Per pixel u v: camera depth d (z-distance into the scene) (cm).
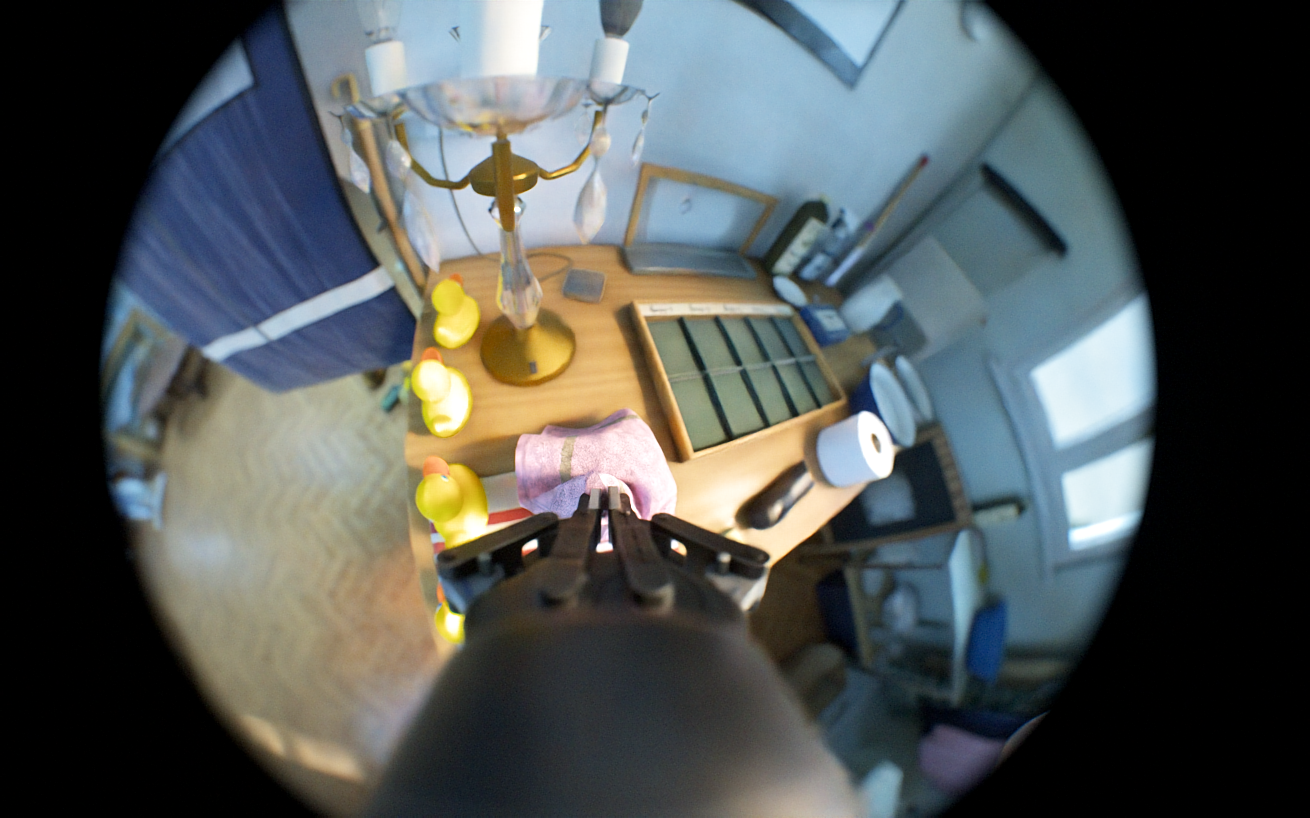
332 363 34.2
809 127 29.2
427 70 12.3
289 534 49.1
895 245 67.2
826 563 82.8
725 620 5.0
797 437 38.0
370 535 65.5
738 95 24.7
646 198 42.5
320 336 27.7
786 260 54.0
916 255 53.2
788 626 81.7
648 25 14.3
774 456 35.4
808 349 48.0
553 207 39.2
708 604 5.7
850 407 44.3
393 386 89.1
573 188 37.0
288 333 22.5
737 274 53.7
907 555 63.1
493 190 13.4
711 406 35.5
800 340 48.4
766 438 36.5
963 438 52.5
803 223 45.0
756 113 27.6
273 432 62.5
